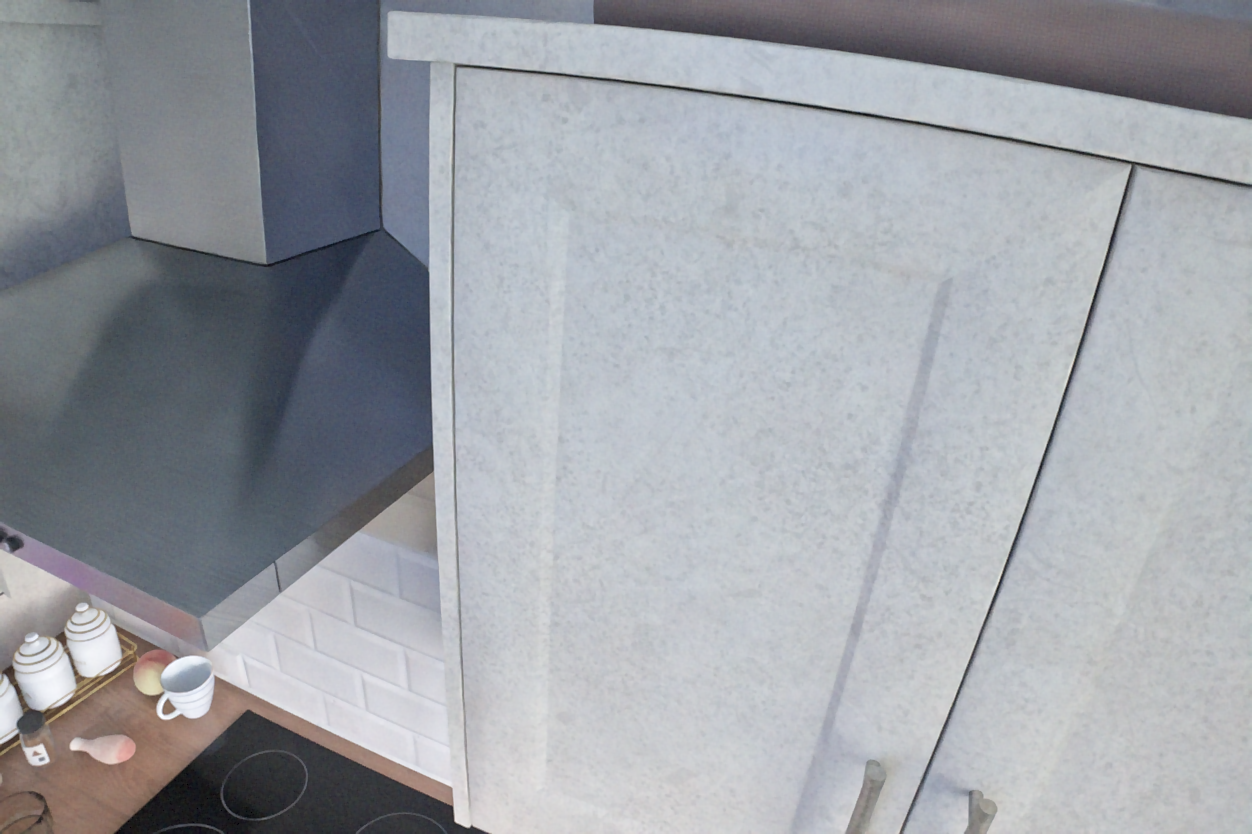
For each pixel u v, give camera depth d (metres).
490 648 0.670
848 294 0.460
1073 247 0.402
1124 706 0.495
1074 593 0.472
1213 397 0.403
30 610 1.427
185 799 1.208
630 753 0.670
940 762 0.555
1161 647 0.471
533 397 0.556
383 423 0.727
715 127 0.444
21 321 0.732
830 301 0.465
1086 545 0.459
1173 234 0.382
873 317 0.460
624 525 0.578
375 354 0.783
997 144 0.397
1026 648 0.498
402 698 1.273
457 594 0.661
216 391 0.648
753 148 0.441
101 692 1.383
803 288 0.468
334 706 1.358
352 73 0.820
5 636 1.386
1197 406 0.408
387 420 0.733
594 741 0.680
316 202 0.820
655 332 0.512
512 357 0.550
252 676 1.423
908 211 0.425
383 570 1.165
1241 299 0.381
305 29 0.739
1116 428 0.428
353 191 0.873
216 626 0.516
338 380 0.728
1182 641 0.465
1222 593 0.445
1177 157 0.352
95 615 1.375
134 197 0.804
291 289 0.770
